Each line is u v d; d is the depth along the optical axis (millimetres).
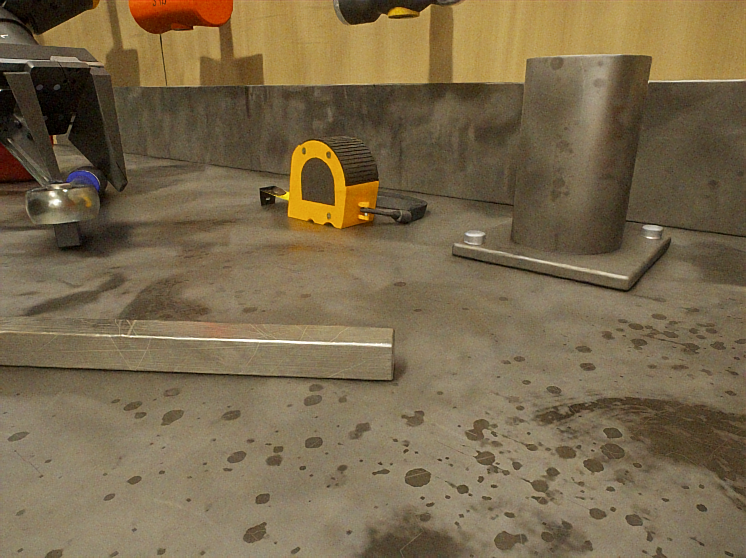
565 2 411
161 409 163
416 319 227
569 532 117
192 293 257
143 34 774
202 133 696
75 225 326
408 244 338
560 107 270
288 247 332
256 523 120
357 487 131
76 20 882
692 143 357
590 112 265
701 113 349
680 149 362
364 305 242
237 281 273
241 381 179
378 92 505
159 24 608
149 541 115
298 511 123
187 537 116
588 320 226
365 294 255
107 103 467
